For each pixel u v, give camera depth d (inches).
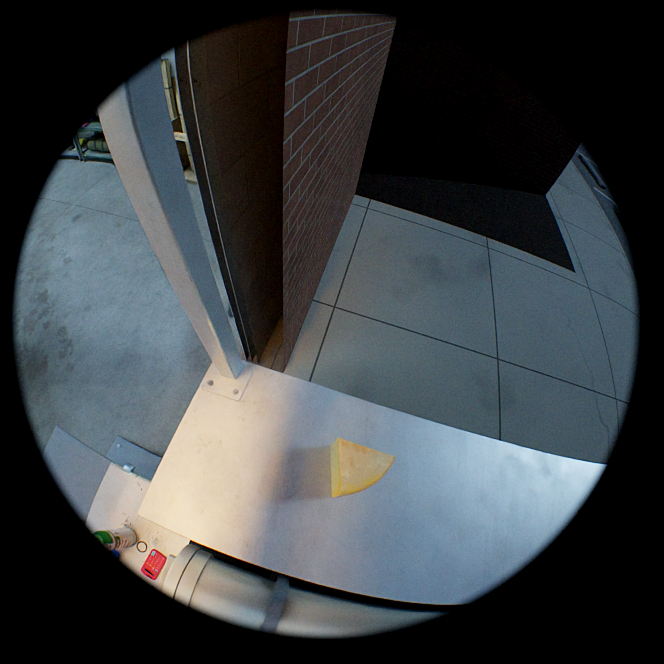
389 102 150.79
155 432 64.78
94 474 38.07
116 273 87.73
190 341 78.86
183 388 71.58
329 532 18.53
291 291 52.85
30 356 68.15
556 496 21.20
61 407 63.28
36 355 68.78
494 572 17.64
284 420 22.34
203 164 31.94
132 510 31.74
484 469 22.10
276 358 79.68
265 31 26.34
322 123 36.31
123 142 6.91
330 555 17.73
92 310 79.37
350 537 18.50
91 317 78.11
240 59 25.06
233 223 37.87
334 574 17.09
